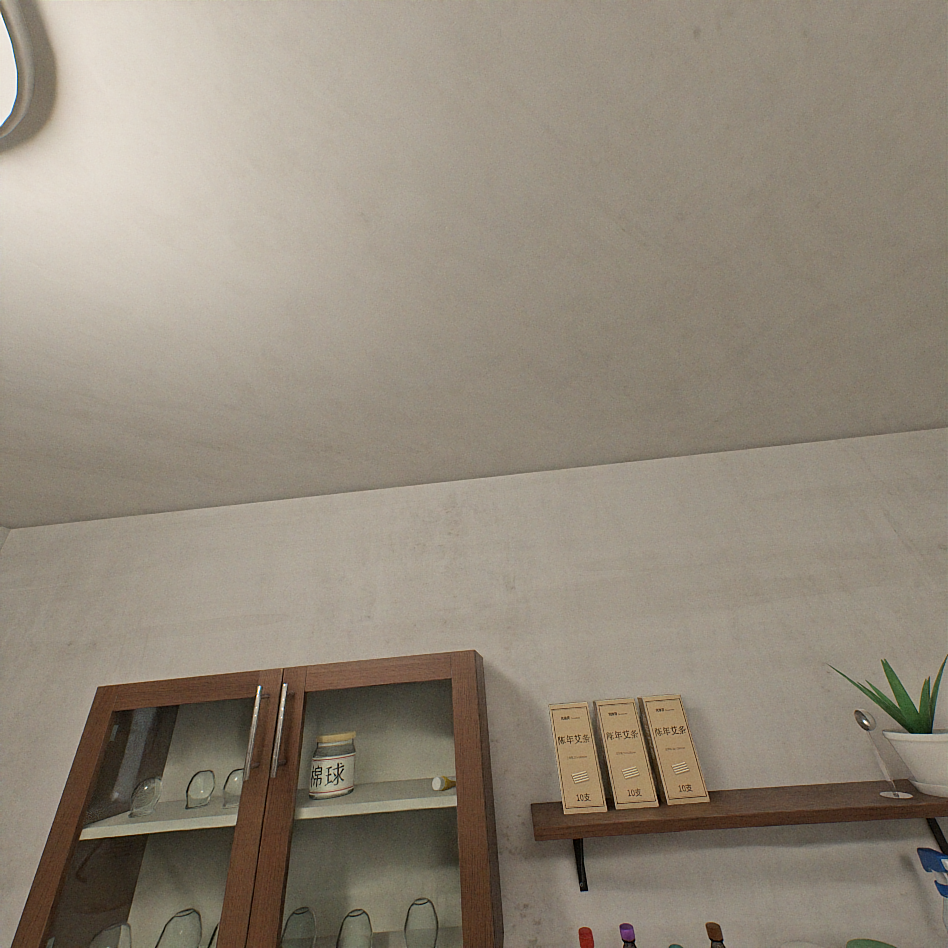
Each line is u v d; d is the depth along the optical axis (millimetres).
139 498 1394
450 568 1316
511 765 1065
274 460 1247
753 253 753
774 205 679
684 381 1064
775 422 1279
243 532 1438
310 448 1205
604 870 959
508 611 1240
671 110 555
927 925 883
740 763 1028
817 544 1254
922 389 1184
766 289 827
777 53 514
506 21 470
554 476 1435
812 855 943
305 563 1366
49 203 597
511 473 1443
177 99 508
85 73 483
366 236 670
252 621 1293
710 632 1168
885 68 537
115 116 518
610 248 721
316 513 1448
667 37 493
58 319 764
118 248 659
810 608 1175
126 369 883
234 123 531
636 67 514
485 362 945
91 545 1466
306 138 550
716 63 517
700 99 547
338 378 955
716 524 1309
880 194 679
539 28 477
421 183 607
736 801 910
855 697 1071
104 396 950
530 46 489
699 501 1348
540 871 968
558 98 533
